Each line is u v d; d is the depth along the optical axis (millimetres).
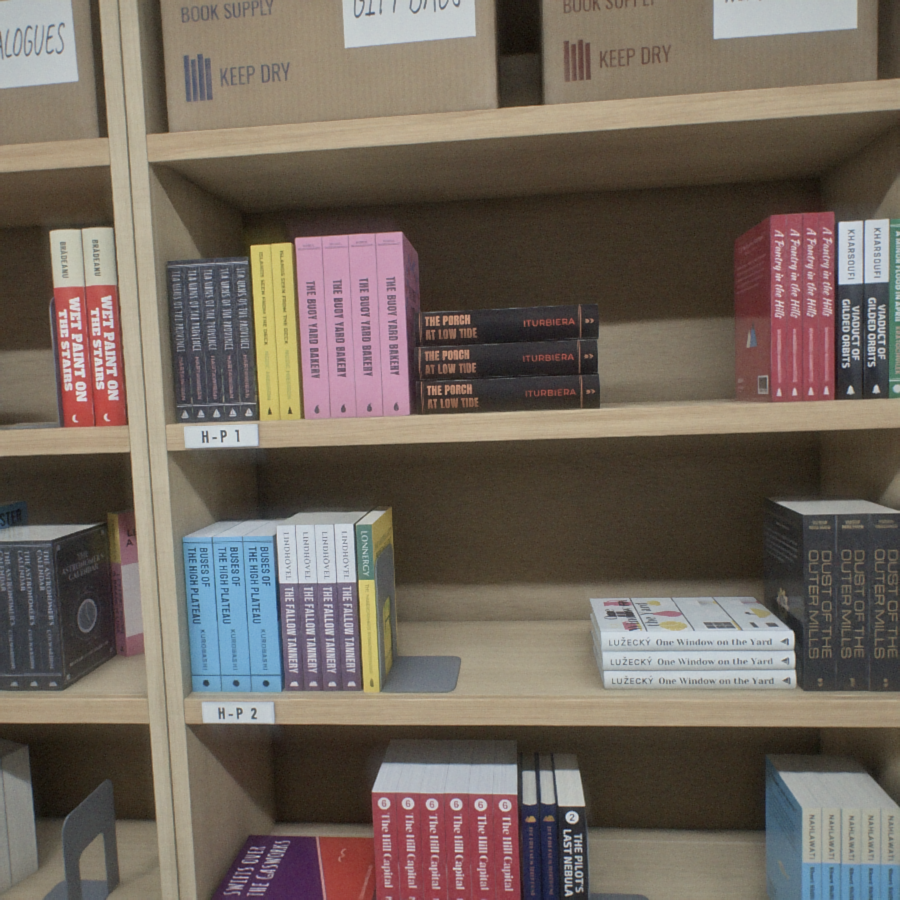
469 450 1155
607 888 1036
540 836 919
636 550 1143
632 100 807
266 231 1157
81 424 917
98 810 1042
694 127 814
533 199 1116
